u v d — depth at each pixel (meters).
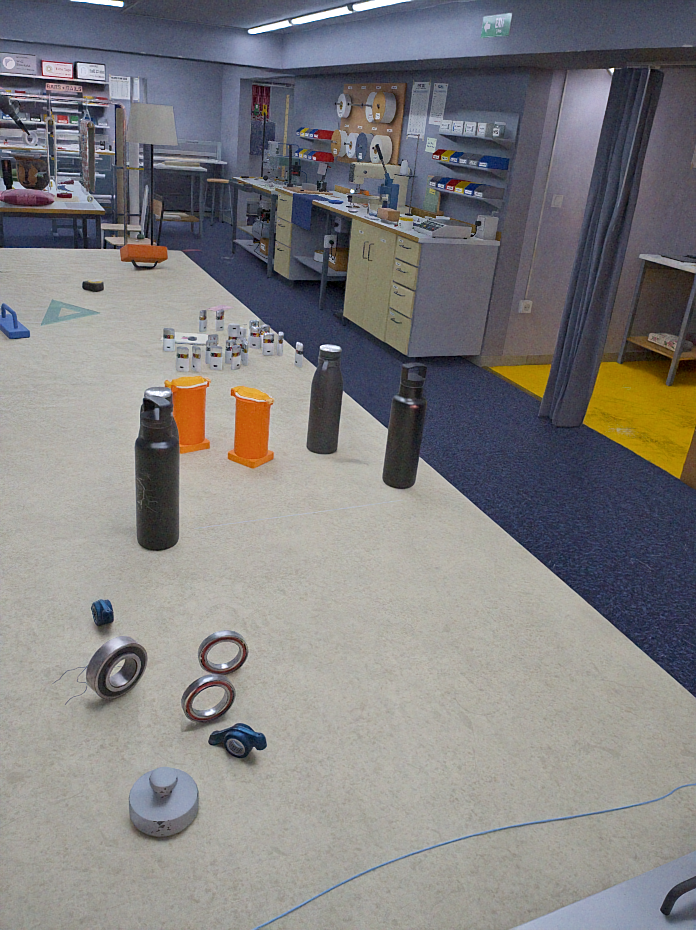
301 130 7.681
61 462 1.557
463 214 5.466
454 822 0.832
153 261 3.475
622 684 1.076
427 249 4.876
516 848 0.807
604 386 5.296
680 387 5.470
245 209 10.898
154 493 1.233
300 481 1.582
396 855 0.786
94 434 1.702
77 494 1.438
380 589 1.244
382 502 1.531
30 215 5.384
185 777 0.821
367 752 0.915
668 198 5.484
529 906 0.744
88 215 5.541
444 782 0.883
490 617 1.199
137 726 0.917
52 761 0.853
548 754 0.939
